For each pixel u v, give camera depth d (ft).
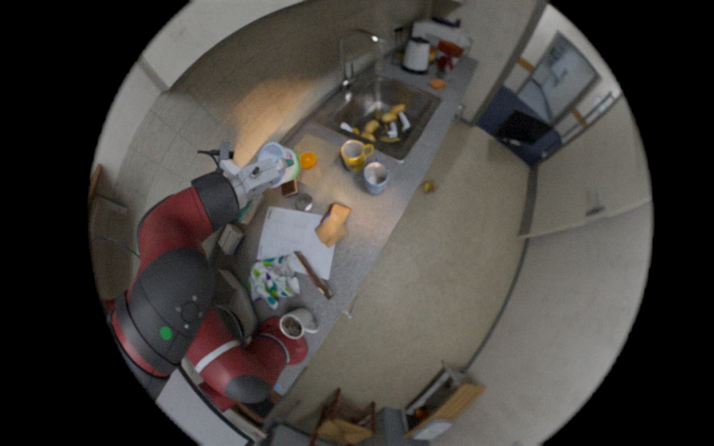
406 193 1.883
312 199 1.883
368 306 4.311
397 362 3.882
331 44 1.461
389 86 2.460
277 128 1.805
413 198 4.967
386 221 1.816
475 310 4.170
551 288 2.554
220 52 0.526
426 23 1.859
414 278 4.463
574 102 3.139
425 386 3.596
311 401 3.429
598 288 0.983
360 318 4.234
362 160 1.751
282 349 1.201
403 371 3.793
